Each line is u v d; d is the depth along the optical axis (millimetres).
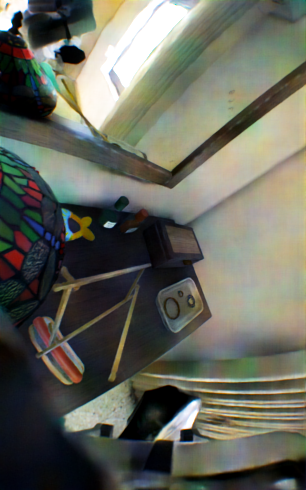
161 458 50
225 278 783
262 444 61
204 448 65
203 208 809
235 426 557
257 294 678
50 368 218
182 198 647
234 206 757
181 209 738
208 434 633
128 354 347
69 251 369
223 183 636
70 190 403
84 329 282
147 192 533
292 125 409
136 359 353
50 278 160
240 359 629
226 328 765
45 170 318
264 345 637
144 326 412
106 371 297
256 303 678
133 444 69
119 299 402
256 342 662
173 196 611
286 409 438
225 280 782
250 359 598
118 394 958
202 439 87
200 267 876
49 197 183
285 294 599
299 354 473
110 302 382
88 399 248
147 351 382
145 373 945
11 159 140
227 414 579
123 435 93
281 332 595
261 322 656
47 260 155
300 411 401
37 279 143
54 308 293
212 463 52
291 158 580
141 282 475
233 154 480
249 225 711
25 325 244
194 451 63
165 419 95
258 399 513
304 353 462
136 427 94
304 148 542
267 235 658
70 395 233
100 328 336
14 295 118
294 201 583
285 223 608
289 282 592
